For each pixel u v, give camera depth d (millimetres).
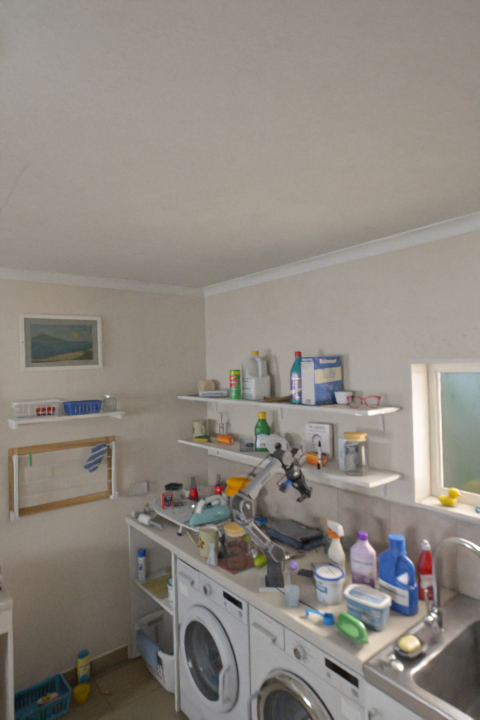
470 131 1075
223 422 3048
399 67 834
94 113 960
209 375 3175
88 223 1687
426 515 1885
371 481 1852
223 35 742
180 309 3084
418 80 874
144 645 2564
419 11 701
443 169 1286
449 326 1806
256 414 2771
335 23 722
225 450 2609
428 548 1737
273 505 2643
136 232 1814
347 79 866
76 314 2637
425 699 1226
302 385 2153
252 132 1055
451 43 774
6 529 2379
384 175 1317
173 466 3021
